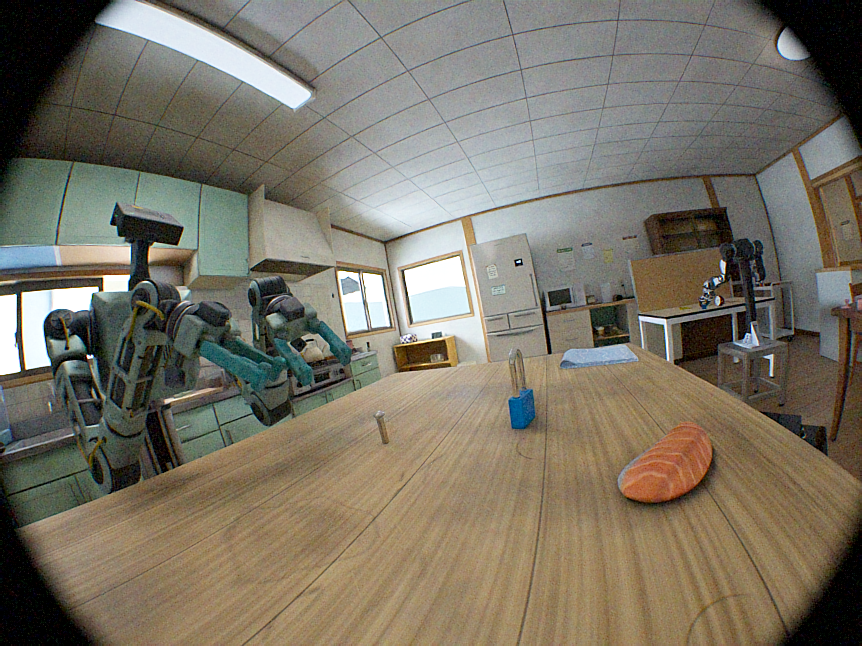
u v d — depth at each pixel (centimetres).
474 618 9.3
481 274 317.6
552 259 352.9
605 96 137.0
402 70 114.2
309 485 25.7
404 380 80.3
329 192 244.7
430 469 27.0
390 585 12.3
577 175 279.8
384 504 21.5
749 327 119.0
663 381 34.0
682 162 220.3
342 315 328.5
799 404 82.7
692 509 11.1
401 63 108.5
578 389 41.9
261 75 81.9
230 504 21.0
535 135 197.3
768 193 183.9
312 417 53.8
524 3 67.9
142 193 96.1
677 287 221.4
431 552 15.0
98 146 58.7
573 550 12.4
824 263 110.7
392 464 29.3
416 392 62.9
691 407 23.6
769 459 10.2
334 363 232.2
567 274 347.7
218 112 98.3
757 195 204.4
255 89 95.3
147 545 11.5
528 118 172.6
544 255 356.4
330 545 16.2
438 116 164.2
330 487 25.2
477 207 362.5
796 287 173.4
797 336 172.6
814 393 78.2
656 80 105.8
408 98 140.3
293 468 30.1
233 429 134.6
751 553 5.4
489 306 318.4
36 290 46.4
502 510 18.3
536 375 57.3
